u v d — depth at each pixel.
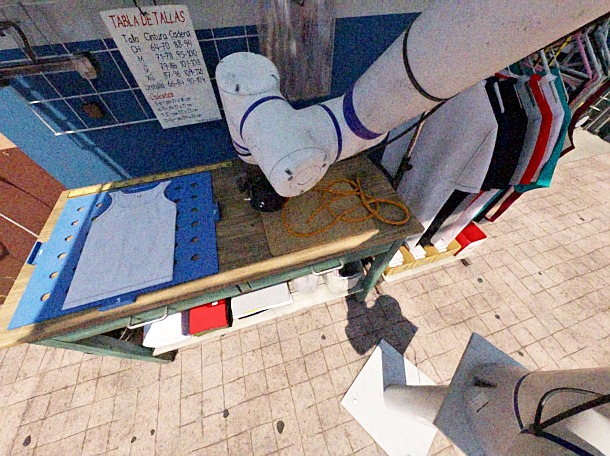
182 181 0.810
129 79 0.683
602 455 0.218
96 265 0.596
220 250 0.632
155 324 0.943
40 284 0.569
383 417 0.967
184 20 0.567
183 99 0.702
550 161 0.617
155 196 0.756
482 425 0.394
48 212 0.942
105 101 0.707
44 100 0.638
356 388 1.032
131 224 0.683
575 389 0.252
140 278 0.571
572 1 0.126
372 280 1.021
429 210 0.817
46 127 0.712
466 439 0.409
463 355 0.497
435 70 0.196
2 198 0.841
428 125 0.724
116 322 0.606
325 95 0.905
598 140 2.300
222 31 0.660
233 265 0.602
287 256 0.618
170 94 0.681
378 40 0.802
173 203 0.736
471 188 0.629
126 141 0.818
